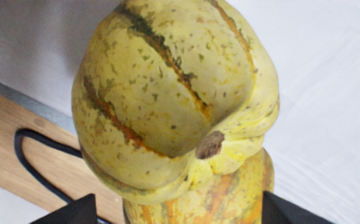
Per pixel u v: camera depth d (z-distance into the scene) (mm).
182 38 173
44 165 462
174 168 184
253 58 184
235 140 213
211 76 169
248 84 178
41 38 294
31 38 297
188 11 180
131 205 270
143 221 264
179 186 202
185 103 170
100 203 488
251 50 185
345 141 287
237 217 253
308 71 255
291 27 238
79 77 196
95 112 183
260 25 242
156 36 176
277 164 321
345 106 266
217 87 170
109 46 180
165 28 176
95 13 267
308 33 237
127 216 280
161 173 182
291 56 251
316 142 295
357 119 271
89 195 125
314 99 269
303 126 287
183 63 171
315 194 334
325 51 243
